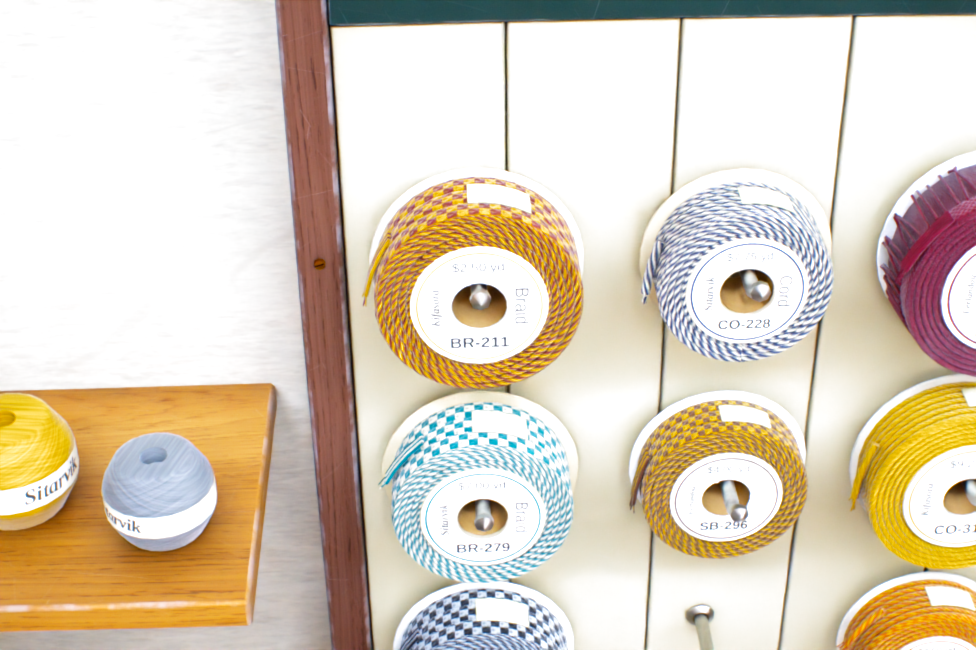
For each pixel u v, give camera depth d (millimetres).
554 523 1108
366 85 995
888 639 1189
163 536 1013
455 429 1086
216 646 1333
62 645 1326
